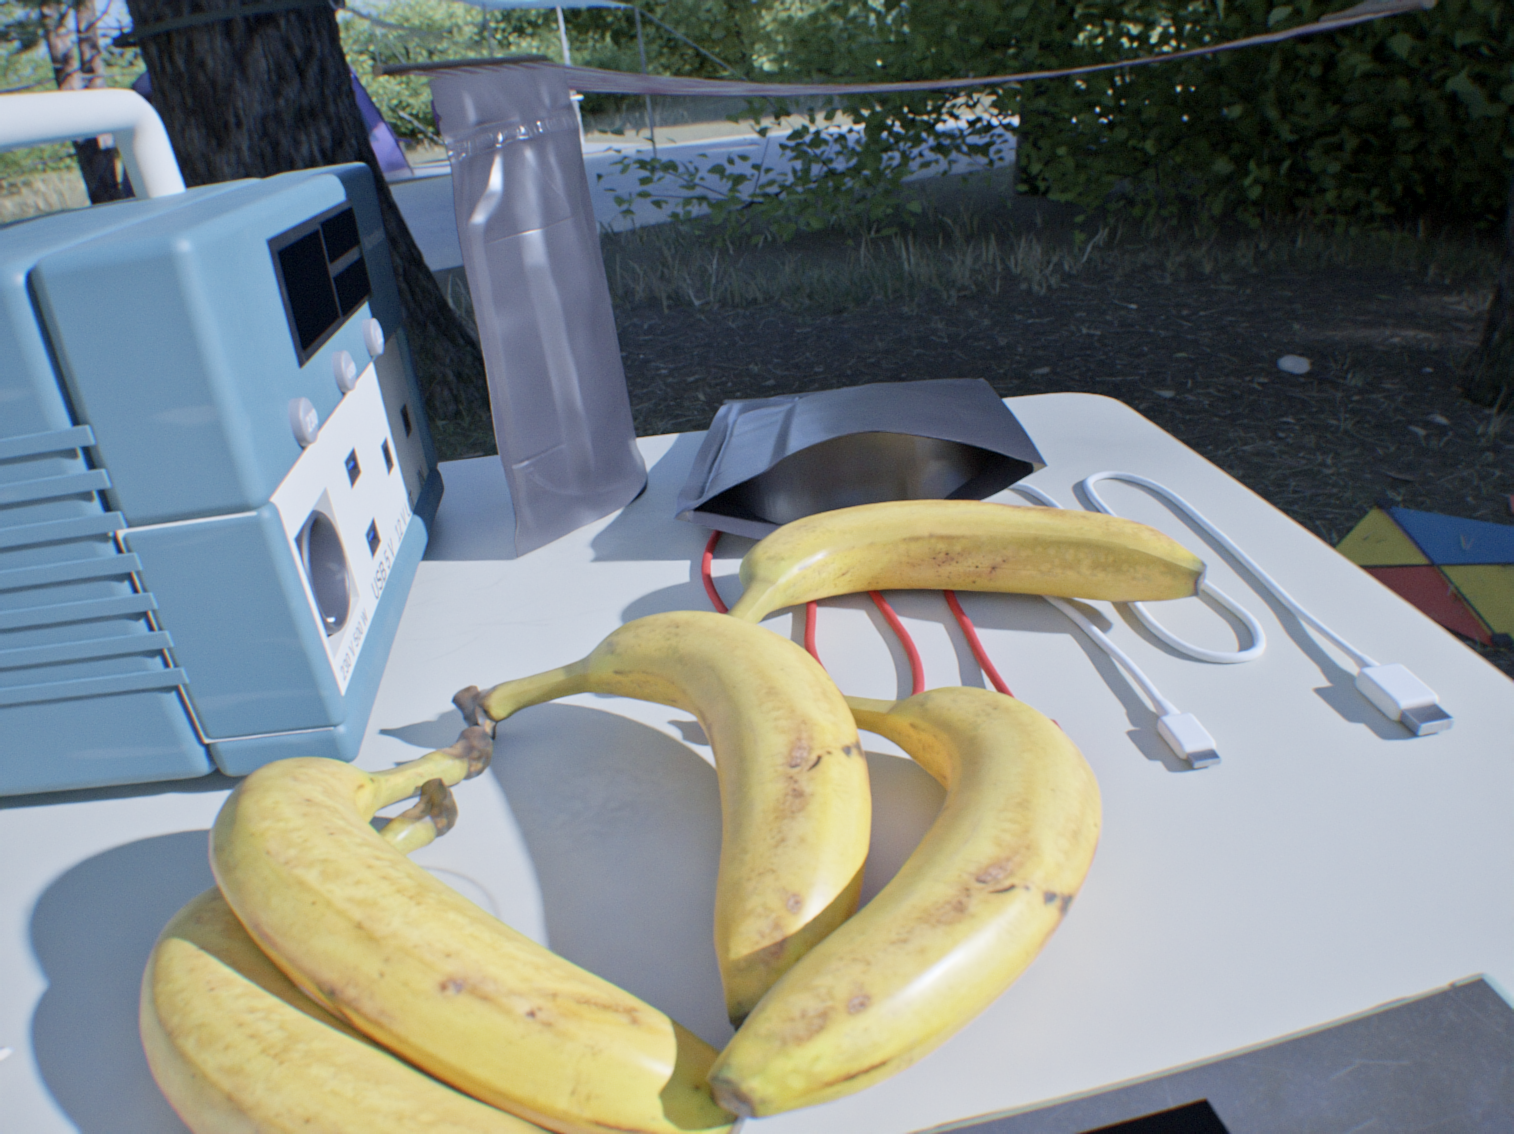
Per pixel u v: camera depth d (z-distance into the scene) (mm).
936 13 4790
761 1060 202
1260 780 313
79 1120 225
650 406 2974
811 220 5196
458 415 3023
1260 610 404
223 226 288
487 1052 206
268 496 301
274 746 334
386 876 232
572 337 494
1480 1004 216
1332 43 4868
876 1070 204
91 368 272
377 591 415
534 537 502
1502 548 1826
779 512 487
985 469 483
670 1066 210
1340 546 1890
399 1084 201
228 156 2551
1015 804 258
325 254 384
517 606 456
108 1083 235
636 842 313
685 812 324
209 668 319
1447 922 252
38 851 321
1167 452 558
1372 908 260
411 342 2939
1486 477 2131
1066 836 252
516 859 309
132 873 310
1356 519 1996
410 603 466
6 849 322
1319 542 451
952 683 377
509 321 463
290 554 311
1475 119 4183
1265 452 2347
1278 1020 232
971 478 481
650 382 3194
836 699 306
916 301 3903
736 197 4960
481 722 355
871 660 395
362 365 424
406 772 316
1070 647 392
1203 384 2810
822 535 419
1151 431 588
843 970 215
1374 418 2486
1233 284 3880
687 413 2876
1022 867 240
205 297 271
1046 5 4675
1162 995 244
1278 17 2489
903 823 312
